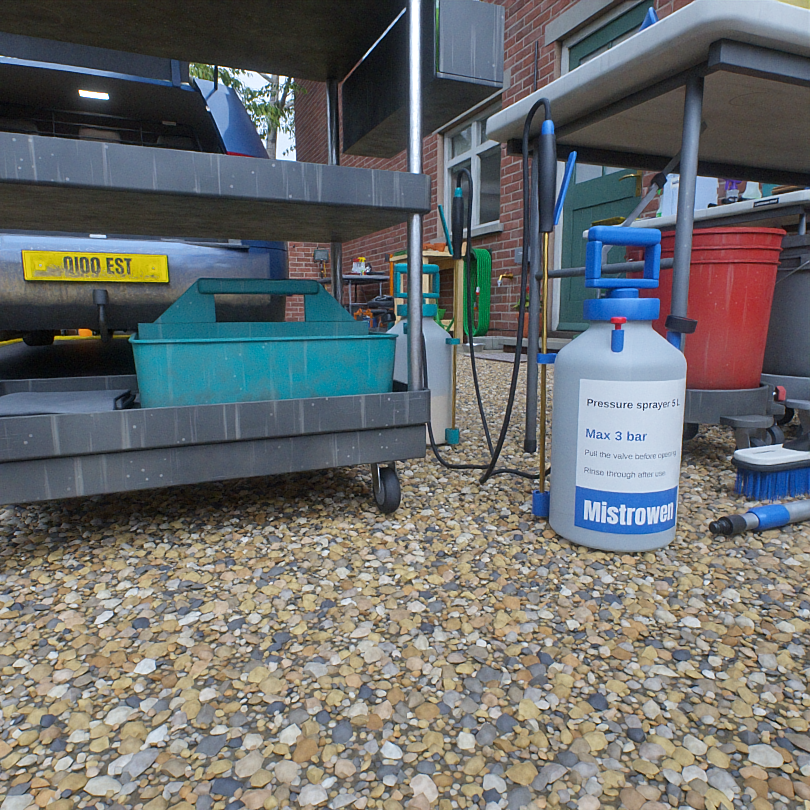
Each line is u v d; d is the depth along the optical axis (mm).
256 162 762
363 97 1111
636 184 3785
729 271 1157
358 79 1129
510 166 4903
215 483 1140
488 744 463
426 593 699
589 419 790
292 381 915
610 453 782
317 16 940
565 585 725
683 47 866
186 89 2974
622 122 1207
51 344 5805
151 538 877
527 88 4632
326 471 1223
